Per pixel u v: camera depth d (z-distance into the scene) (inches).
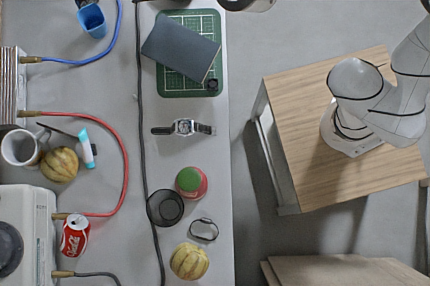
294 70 67.06
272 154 84.43
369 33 92.60
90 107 59.46
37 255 51.09
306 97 66.66
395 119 50.63
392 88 51.59
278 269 78.33
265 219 89.17
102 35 59.49
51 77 59.89
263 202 89.49
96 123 59.25
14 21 60.66
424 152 90.19
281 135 66.16
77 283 57.32
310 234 88.83
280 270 77.64
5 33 60.51
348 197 65.23
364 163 65.67
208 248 57.61
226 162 58.64
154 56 58.34
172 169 58.60
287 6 93.28
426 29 46.36
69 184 58.52
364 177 65.48
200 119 59.20
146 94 59.57
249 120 91.08
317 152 65.88
